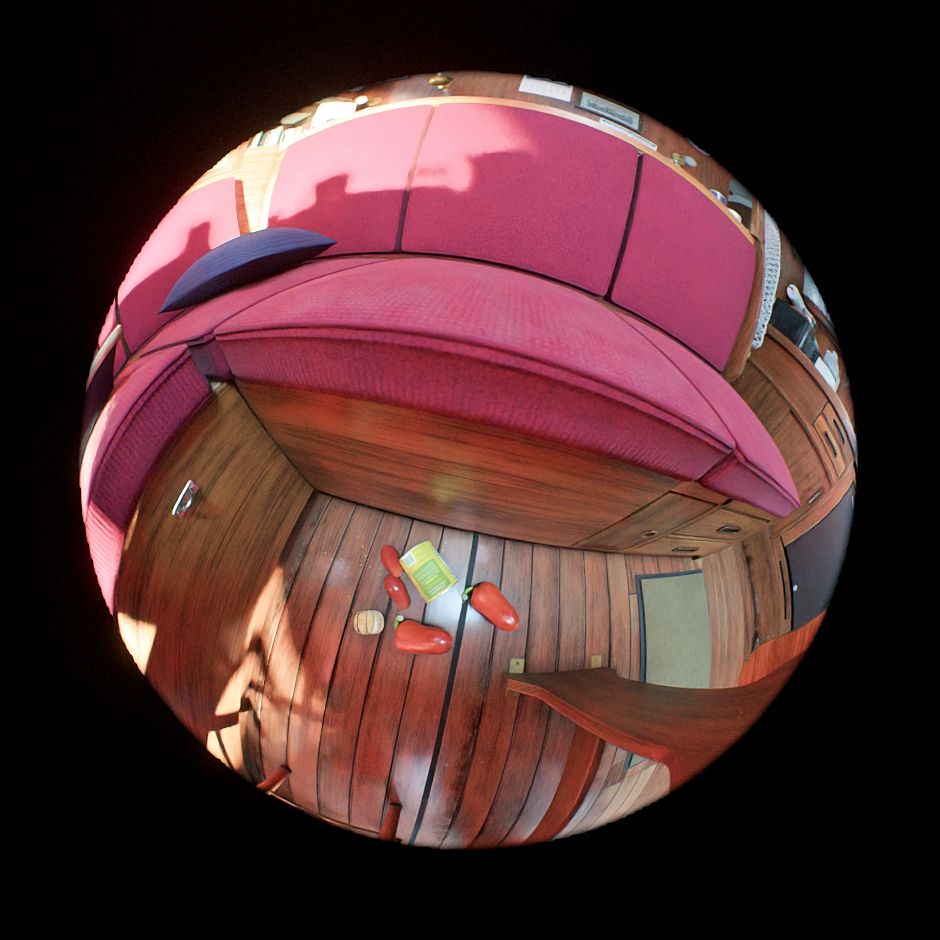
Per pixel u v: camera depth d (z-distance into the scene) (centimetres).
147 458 7.3
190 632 9.3
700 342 41.3
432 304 13.5
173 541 10.8
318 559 38.4
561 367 12.1
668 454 15.4
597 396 13.0
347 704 22.4
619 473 20.9
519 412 15.4
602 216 28.8
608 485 23.0
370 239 39.1
